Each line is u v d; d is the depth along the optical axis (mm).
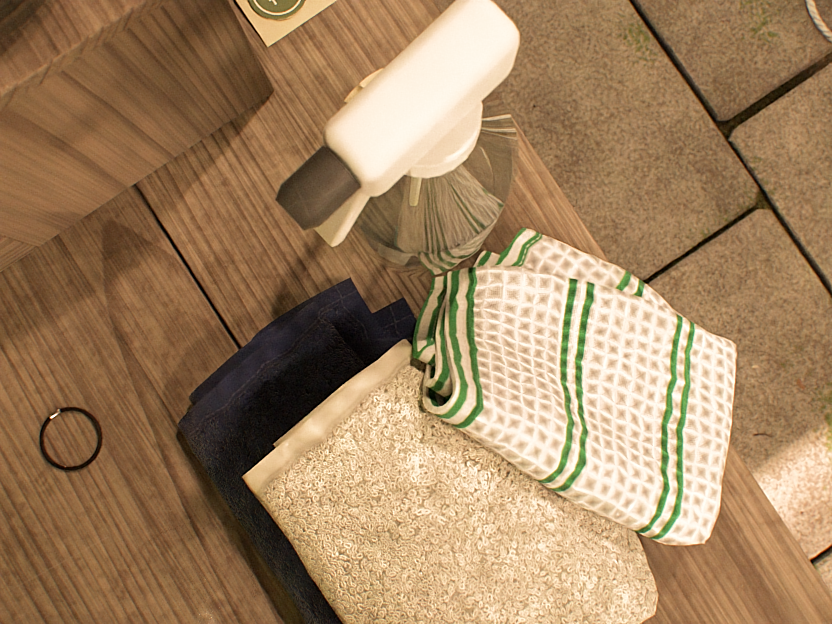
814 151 1351
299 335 469
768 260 1341
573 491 424
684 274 1340
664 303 488
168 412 493
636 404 457
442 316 460
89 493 491
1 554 489
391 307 486
